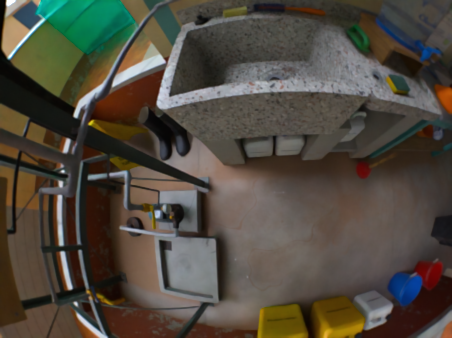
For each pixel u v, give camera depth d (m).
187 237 1.062
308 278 0.931
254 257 1.037
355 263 0.870
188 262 1.076
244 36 0.542
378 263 0.812
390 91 0.315
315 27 0.436
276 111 0.455
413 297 0.442
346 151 0.943
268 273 0.996
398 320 0.389
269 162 1.139
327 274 0.906
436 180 0.741
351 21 0.369
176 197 1.113
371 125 0.683
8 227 0.651
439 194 0.703
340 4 0.313
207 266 1.047
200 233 1.137
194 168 1.235
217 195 1.165
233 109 0.445
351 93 0.322
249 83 0.377
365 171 0.914
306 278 0.934
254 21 0.459
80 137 0.259
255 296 0.974
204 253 1.069
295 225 1.028
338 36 0.364
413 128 0.462
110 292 1.042
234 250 1.071
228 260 1.065
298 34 0.496
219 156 0.989
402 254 0.753
